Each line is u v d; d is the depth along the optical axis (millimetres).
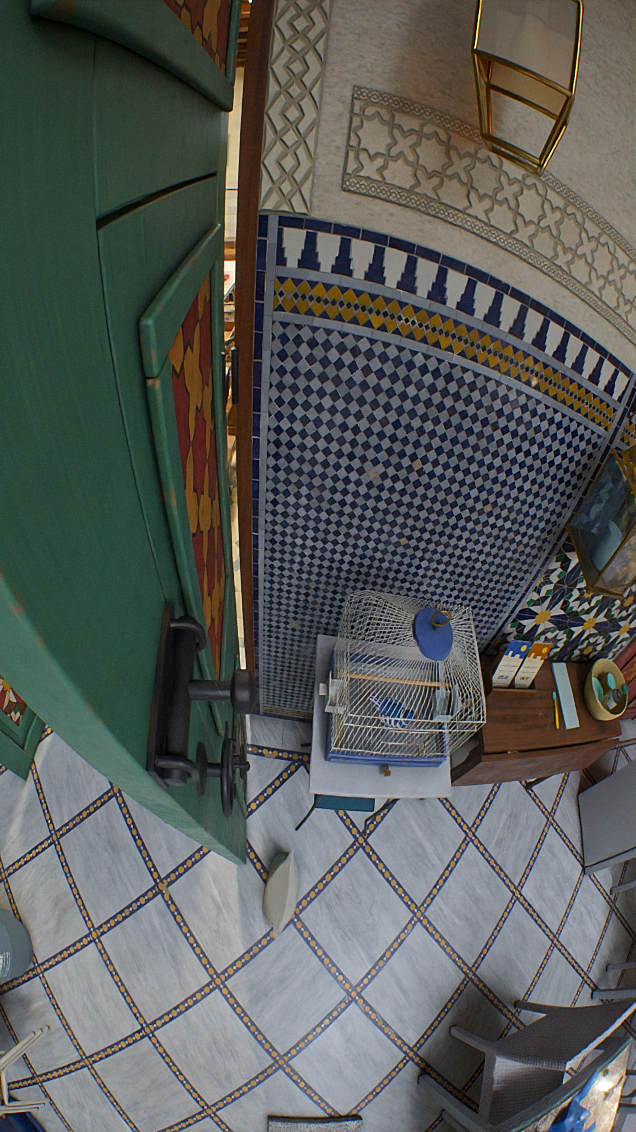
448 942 1253
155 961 1101
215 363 482
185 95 166
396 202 443
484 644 1234
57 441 113
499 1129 320
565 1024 566
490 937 1244
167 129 156
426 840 1536
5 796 1292
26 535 96
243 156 408
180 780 237
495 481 780
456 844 1523
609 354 503
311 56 287
